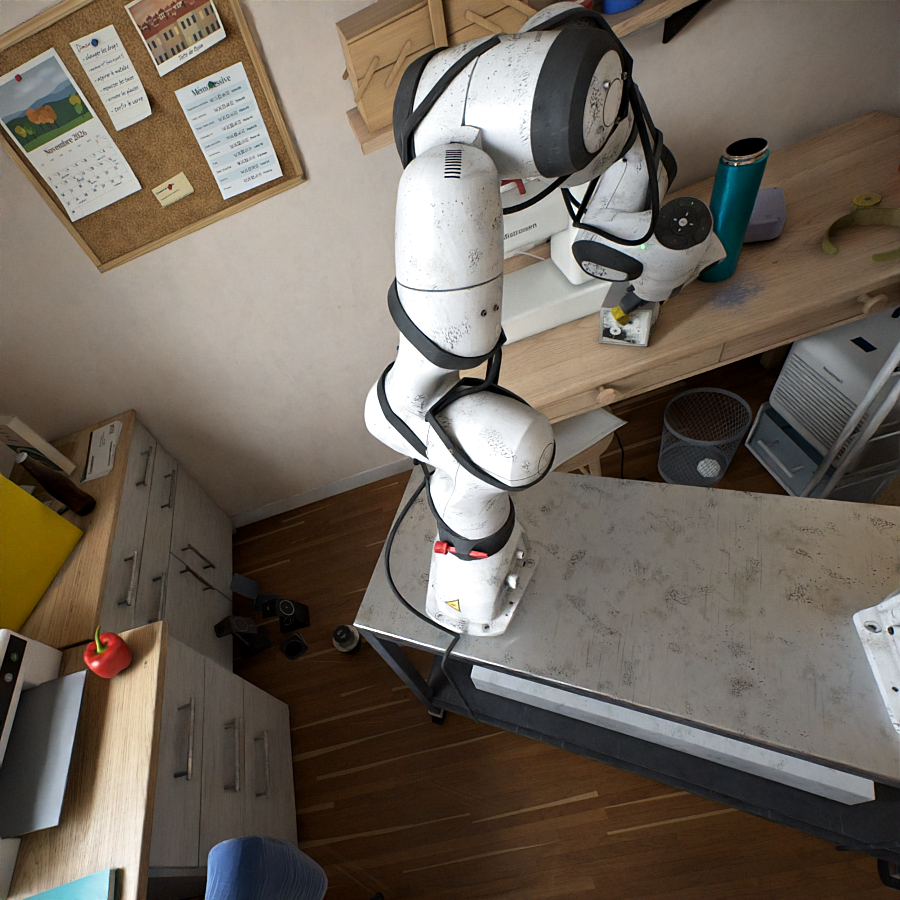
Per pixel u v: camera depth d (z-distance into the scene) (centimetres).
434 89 47.0
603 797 124.7
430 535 96.4
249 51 99.5
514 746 137.0
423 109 47.7
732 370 181.6
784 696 65.6
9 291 128.5
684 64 113.5
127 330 141.3
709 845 114.1
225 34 95.8
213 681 122.3
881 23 113.4
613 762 111.3
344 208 125.4
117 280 130.4
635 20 89.5
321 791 146.1
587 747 113.2
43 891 82.1
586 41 40.2
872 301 101.6
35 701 99.1
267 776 125.1
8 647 97.1
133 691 98.2
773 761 94.4
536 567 85.6
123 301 134.8
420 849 130.6
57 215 116.0
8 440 142.1
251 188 116.4
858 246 102.8
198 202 118.7
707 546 79.0
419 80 48.9
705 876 111.5
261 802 125.0
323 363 159.7
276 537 205.8
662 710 68.9
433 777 139.0
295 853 73.9
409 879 127.8
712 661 70.2
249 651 177.5
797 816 96.6
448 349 52.9
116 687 99.9
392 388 61.8
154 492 158.9
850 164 116.5
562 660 76.5
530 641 79.6
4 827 86.0
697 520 81.8
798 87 120.7
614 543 84.1
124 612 127.3
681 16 102.3
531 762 133.7
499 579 79.3
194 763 105.2
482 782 134.7
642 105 63.7
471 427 58.1
